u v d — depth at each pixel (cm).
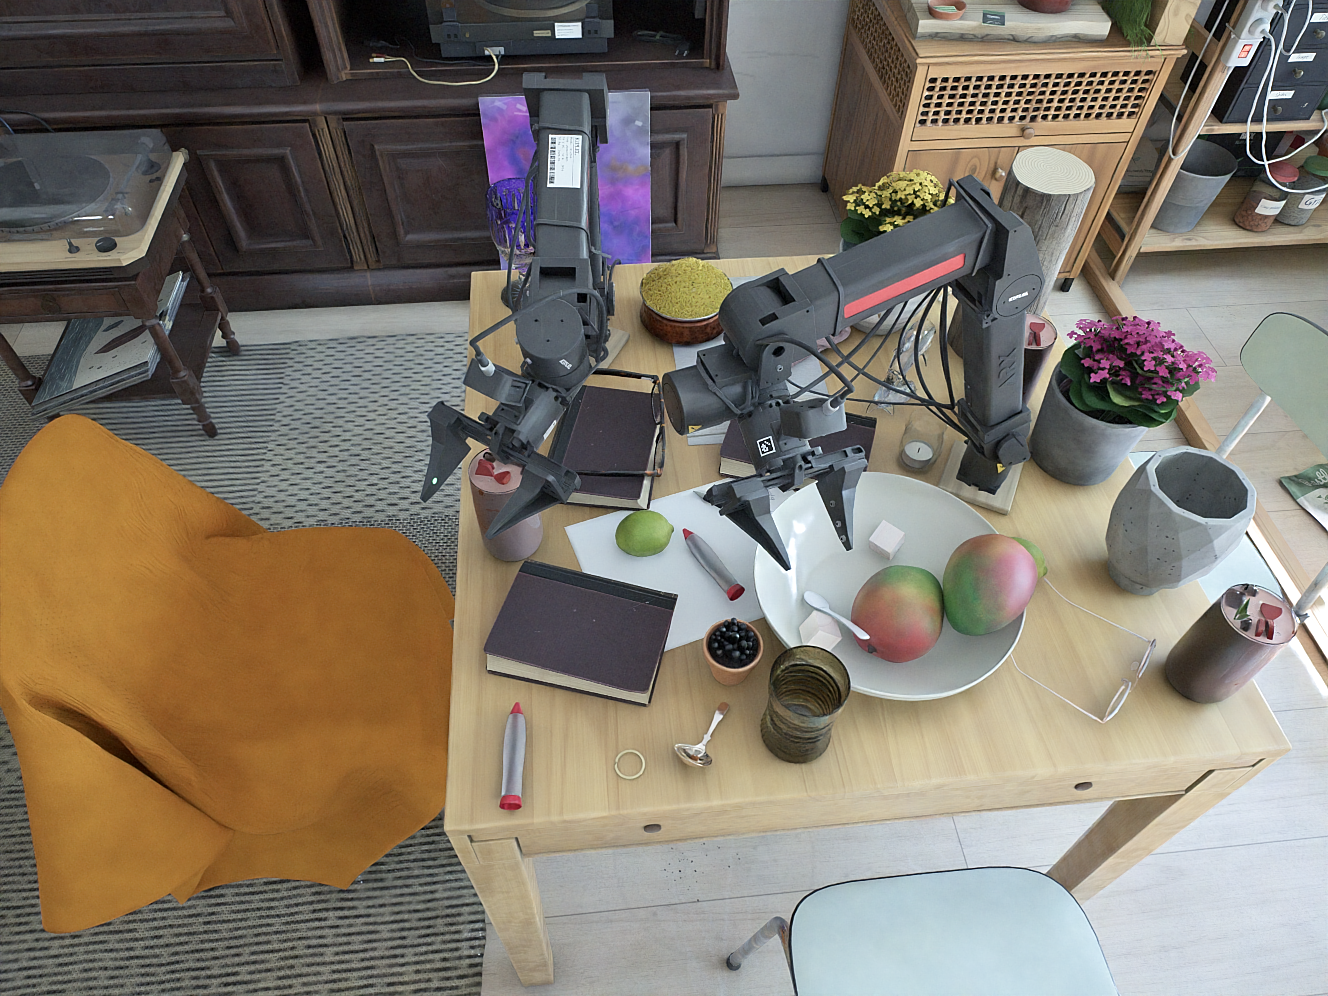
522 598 104.0
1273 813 169.0
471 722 97.5
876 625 96.2
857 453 90.6
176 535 131.9
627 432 120.6
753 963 151.6
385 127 218.3
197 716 124.2
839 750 96.2
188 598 130.4
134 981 147.8
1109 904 158.4
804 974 108.5
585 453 118.2
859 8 247.4
